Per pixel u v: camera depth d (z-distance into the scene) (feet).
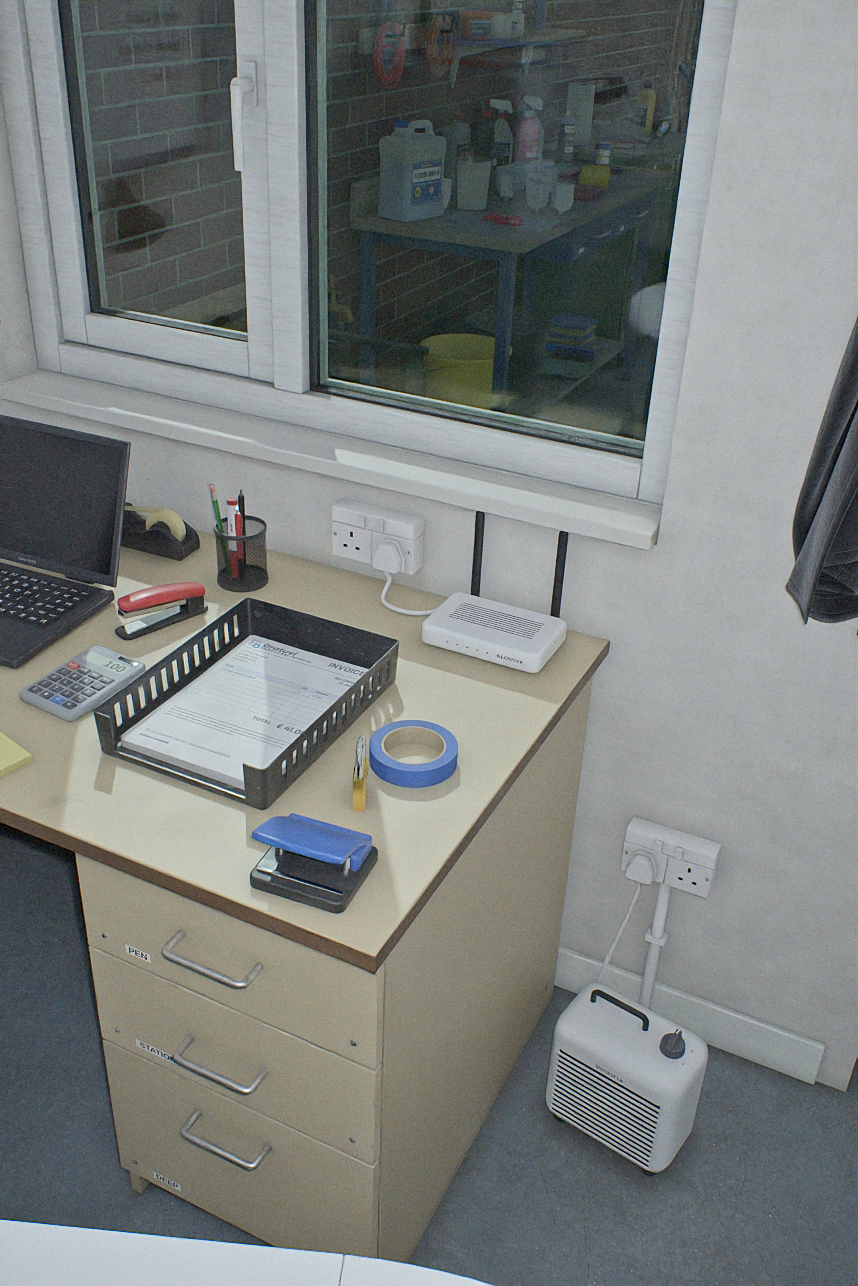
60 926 7.413
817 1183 6.055
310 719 5.118
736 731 5.847
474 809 4.737
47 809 4.643
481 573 6.109
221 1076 4.764
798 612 5.426
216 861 4.419
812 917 6.132
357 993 4.328
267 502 6.534
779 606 5.455
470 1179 6.004
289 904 4.238
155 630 5.837
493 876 5.243
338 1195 4.976
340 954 4.111
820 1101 6.488
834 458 4.875
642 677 5.952
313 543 6.516
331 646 5.621
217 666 5.458
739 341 5.008
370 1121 4.642
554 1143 6.201
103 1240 3.028
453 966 5.039
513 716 5.315
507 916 5.642
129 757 4.892
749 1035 6.623
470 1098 5.900
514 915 5.758
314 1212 5.119
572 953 6.966
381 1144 4.779
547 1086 6.241
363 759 4.733
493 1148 6.162
